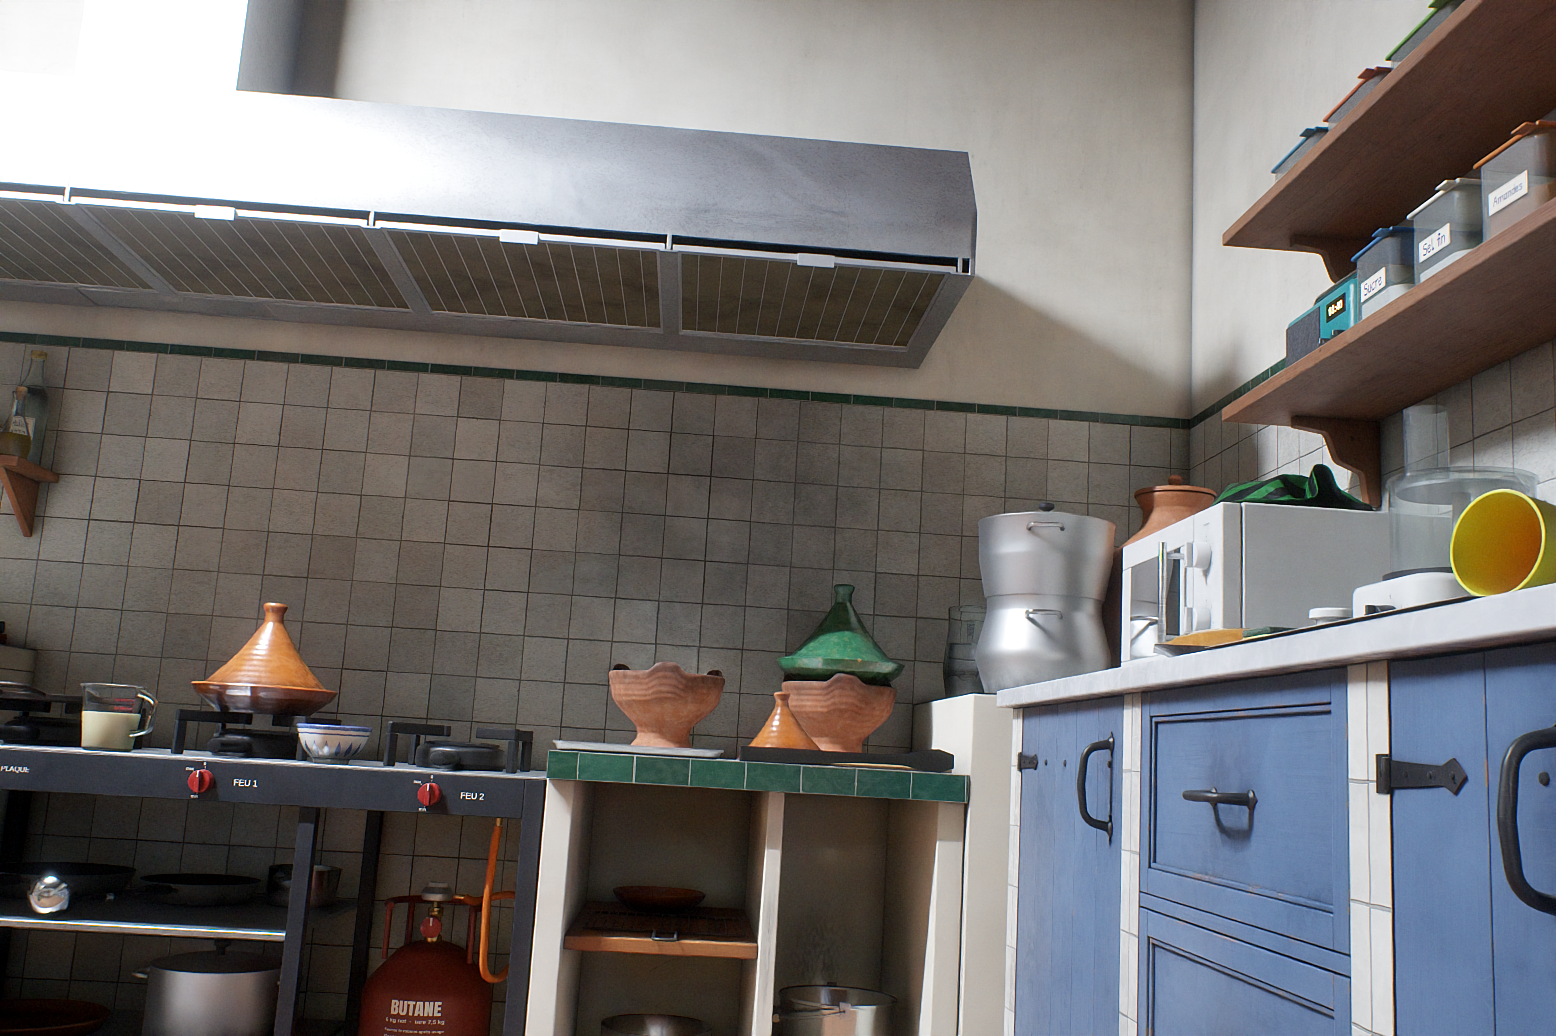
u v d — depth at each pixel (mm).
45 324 3191
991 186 3397
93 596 3092
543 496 3195
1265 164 2978
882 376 3298
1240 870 1409
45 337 3183
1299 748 1293
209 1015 2561
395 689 3100
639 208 2637
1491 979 954
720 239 2641
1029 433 3295
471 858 3050
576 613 3155
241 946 2989
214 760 2446
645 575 3179
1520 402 1978
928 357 3313
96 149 2588
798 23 3437
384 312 3114
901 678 3177
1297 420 2375
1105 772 1856
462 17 3383
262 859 3021
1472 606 964
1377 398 2247
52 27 3312
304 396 3198
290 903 2424
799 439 3256
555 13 3400
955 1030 2440
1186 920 1529
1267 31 3018
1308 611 1991
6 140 2580
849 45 3436
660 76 3390
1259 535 2005
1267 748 1364
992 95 3438
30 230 2740
